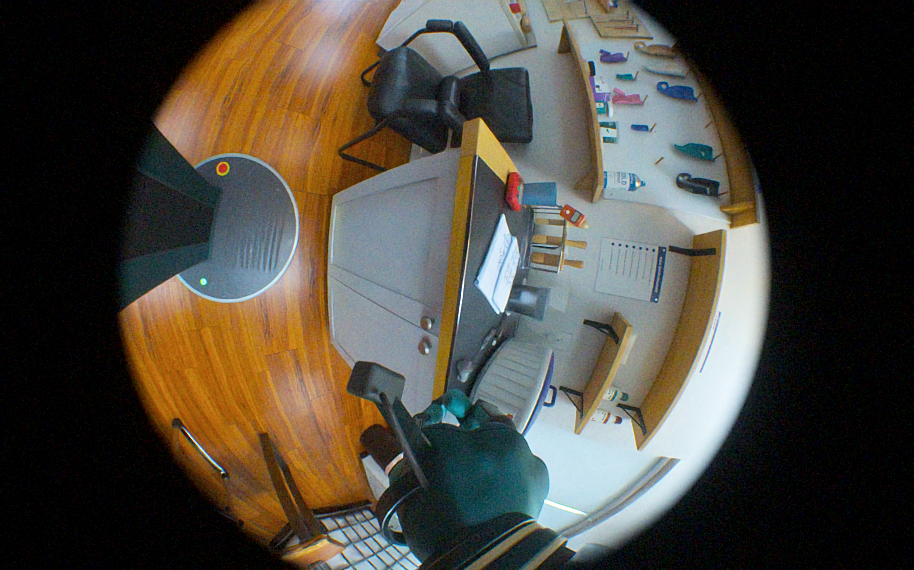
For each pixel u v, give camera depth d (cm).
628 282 49.8
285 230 53.5
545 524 56.4
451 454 6.3
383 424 142.8
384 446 110.8
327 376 96.4
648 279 44.5
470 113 68.8
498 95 61.3
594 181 48.4
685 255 33.7
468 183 28.6
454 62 80.1
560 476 62.9
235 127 36.8
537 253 57.7
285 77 43.3
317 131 68.4
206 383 37.1
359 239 57.4
